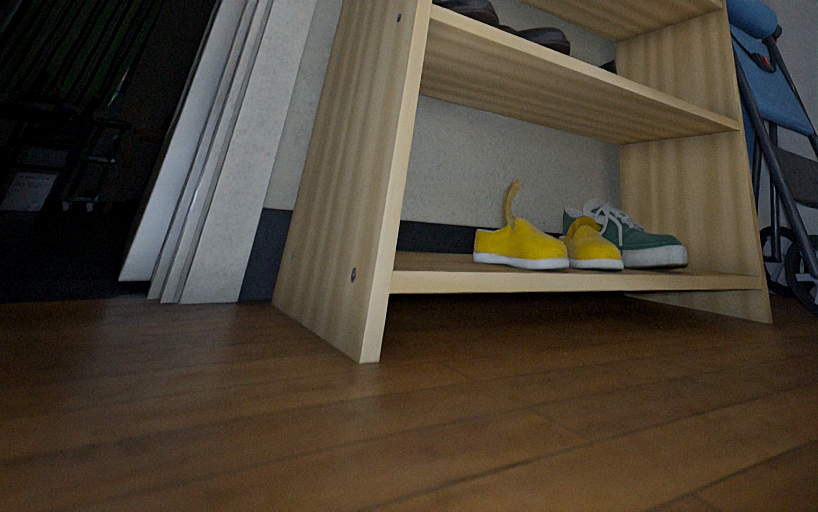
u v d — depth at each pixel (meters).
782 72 1.267
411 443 0.232
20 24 4.687
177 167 0.649
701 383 0.373
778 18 1.469
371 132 0.474
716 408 0.319
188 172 0.656
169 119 4.940
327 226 0.492
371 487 0.193
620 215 0.772
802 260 1.225
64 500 0.175
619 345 0.482
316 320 0.441
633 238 0.701
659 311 0.747
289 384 0.300
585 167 1.007
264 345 0.383
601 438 0.255
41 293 0.548
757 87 1.051
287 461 0.209
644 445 0.252
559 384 0.340
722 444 0.263
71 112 4.263
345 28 0.671
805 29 1.394
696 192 0.876
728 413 0.312
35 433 0.223
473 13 0.529
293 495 0.185
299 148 0.657
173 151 0.651
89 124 4.309
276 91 0.647
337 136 0.555
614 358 0.427
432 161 0.782
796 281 0.860
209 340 0.388
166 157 0.645
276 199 0.621
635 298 0.895
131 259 0.595
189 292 0.529
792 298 1.170
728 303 0.775
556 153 0.966
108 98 4.816
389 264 0.388
